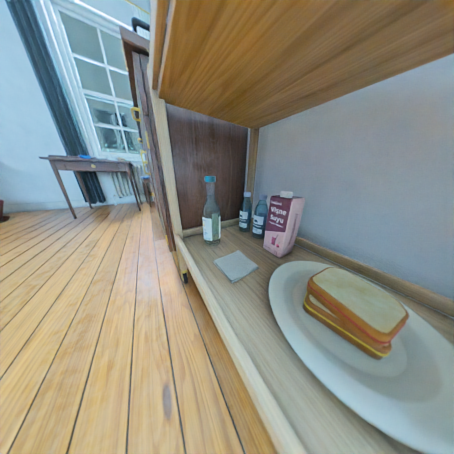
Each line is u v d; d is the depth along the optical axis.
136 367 0.318
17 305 0.453
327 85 0.245
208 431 0.237
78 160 1.242
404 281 0.255
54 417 0.242
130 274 0.627
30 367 0.306
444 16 0.131
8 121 1.324
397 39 0.157
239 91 0.274
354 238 0.348
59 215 1.481
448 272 0.233
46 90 1.340
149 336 0.384
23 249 0.795
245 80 0.241
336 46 0.170
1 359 0.316
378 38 0.157
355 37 0.158
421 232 0.252
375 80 0.226
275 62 0.200
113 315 0.438
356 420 0.118
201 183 0.559
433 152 0.224
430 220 0.240
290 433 0.098
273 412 0.108
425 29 0.144
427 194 0.238
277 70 0.215
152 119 0.393
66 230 1.089
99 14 1.437
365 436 0.110
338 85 0.244
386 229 0.293
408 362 0.152
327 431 0.113
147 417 0.249
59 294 0.505
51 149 1.555
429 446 0.094
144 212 1.673
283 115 0.376
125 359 0.331
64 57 1.416
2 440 0.215
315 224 0.431
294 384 0.142
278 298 0.226
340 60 0.191
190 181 0.528
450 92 0.200
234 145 0.587
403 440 0.097
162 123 0.324
